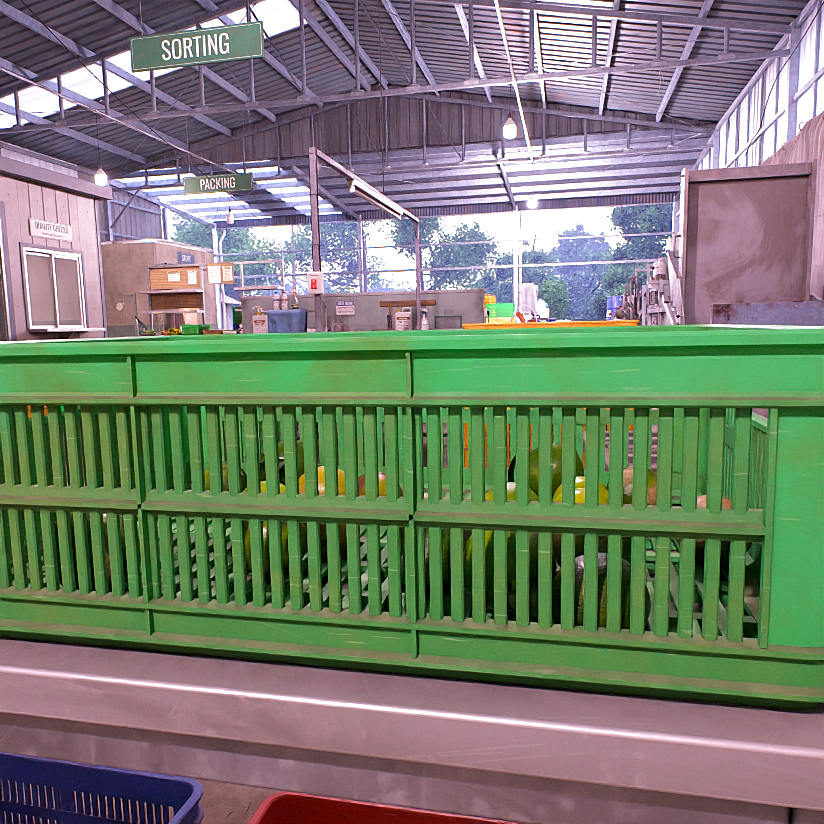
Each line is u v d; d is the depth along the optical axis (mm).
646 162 14651
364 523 385
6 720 455
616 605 360
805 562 336
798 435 330
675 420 725
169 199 17446
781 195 5257
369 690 384
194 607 409
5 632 460
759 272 5370
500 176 15598
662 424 343
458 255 28404
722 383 334
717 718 350
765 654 341
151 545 417
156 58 5170
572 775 349
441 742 362
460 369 361
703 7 8142
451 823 817
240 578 406
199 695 392
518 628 370
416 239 6019
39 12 8985
